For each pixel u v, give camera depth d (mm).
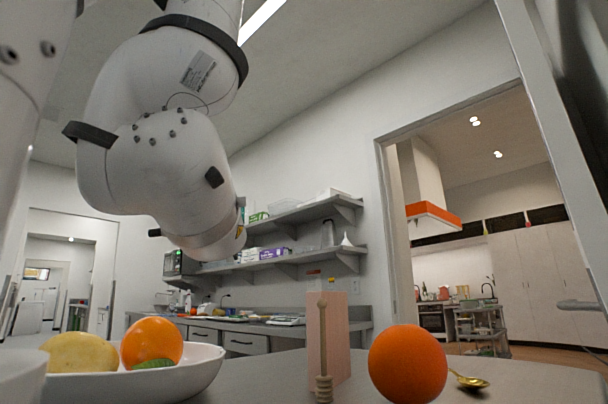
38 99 116
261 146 3173
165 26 245
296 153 2731
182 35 237
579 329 4601
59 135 2958
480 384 314
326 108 2554
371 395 316
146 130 201
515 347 5000
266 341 1660
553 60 1376
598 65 771
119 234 3996
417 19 1798
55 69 127
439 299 6395
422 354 260
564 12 946
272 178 2922
